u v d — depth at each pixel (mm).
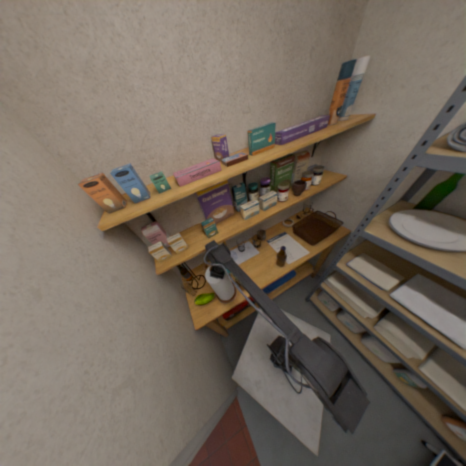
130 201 531
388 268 839
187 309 943
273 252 1106
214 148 645
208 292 979
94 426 231
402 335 826
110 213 488
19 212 281
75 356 253
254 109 650
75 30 353
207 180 525
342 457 909
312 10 534
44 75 369
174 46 437
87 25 356
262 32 508
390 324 867
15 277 230
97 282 374
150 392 362
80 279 333
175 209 771
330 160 1024
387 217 718
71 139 455
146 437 300
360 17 621
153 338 476
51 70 370
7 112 369
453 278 498
